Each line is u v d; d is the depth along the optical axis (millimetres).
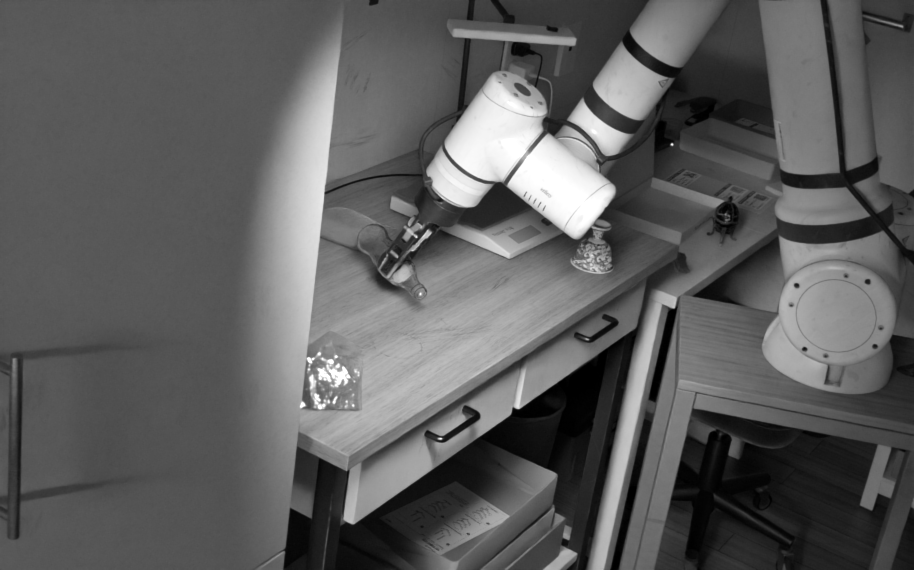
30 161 1353
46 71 1331
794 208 2038
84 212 1436
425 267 2490
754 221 3213
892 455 3669
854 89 1966
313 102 1691
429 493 2881
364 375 2136
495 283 2471
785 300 2054
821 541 3465
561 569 2928
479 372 2192
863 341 2036
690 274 2913
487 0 3048
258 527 1912
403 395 2100
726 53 3906
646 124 3211
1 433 1445
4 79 1293
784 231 2059
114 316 1527
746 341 2375
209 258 1628
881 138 3742
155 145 1489
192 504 1766
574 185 2153
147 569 1734
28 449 1487
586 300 2461
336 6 1664
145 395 1616
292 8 1599
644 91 2213
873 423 2209
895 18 3637
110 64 1396
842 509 3603
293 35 1616
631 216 3073
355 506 2056
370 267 2460
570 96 3528
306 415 2017
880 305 2009
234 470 1818
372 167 2860
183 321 1628
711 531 3439
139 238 1517
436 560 2599
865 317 2022
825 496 3646
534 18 3244
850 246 2010
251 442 1828
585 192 2153
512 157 2160
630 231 2752
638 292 2691
